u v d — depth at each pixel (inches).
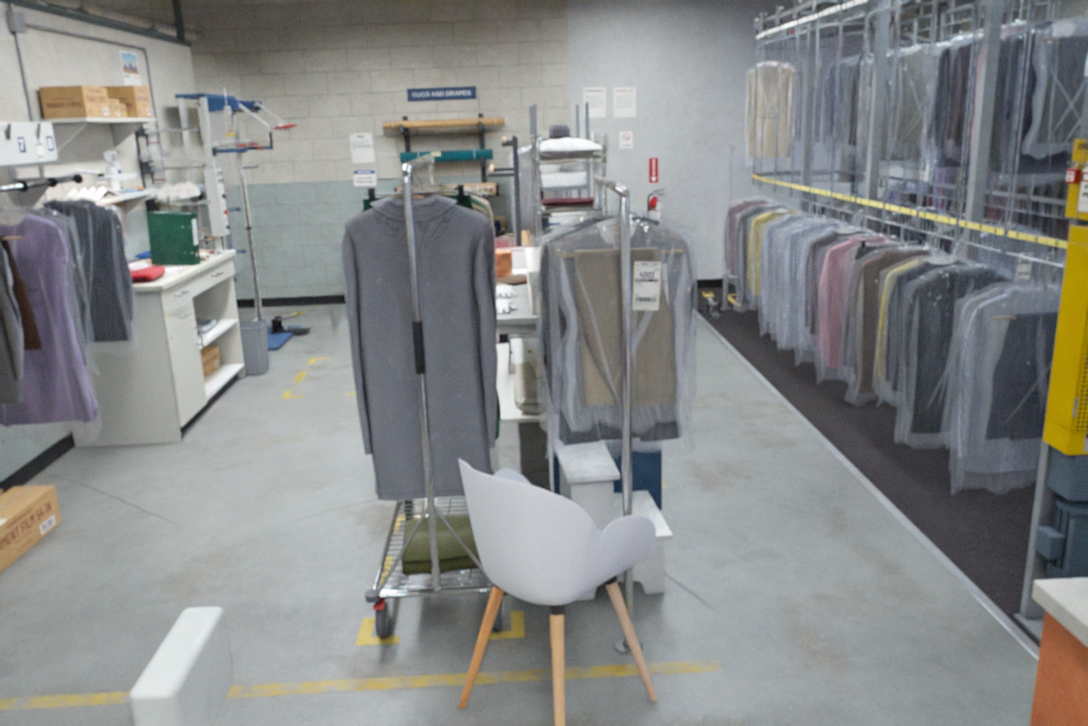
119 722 104.18
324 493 167.39
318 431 201.84
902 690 104.57
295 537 149.77
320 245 340.96
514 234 287.92
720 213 343.40
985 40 167.17
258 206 336.08
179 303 199.29
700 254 347.48
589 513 123.26
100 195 198.56
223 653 53.17
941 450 176.85
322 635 120.48
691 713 101.95
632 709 103.03
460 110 329.34
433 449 118.86
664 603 125.17
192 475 178.67
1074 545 108.60
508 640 117.68
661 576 127.18
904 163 242.27
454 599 128.33
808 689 105.40
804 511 152.24
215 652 51.82
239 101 284.14
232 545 147.73
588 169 261.35
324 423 207.16
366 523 154.04
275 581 135.40
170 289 194.40
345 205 337.20
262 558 142.84
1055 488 110.18
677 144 335.67
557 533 88.52
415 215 110.03
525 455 182.58
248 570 139.11
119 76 230.20
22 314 148.04
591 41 324.48
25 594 134.36
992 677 106.31
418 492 120.25
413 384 116.99
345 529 152.04
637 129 333.62
